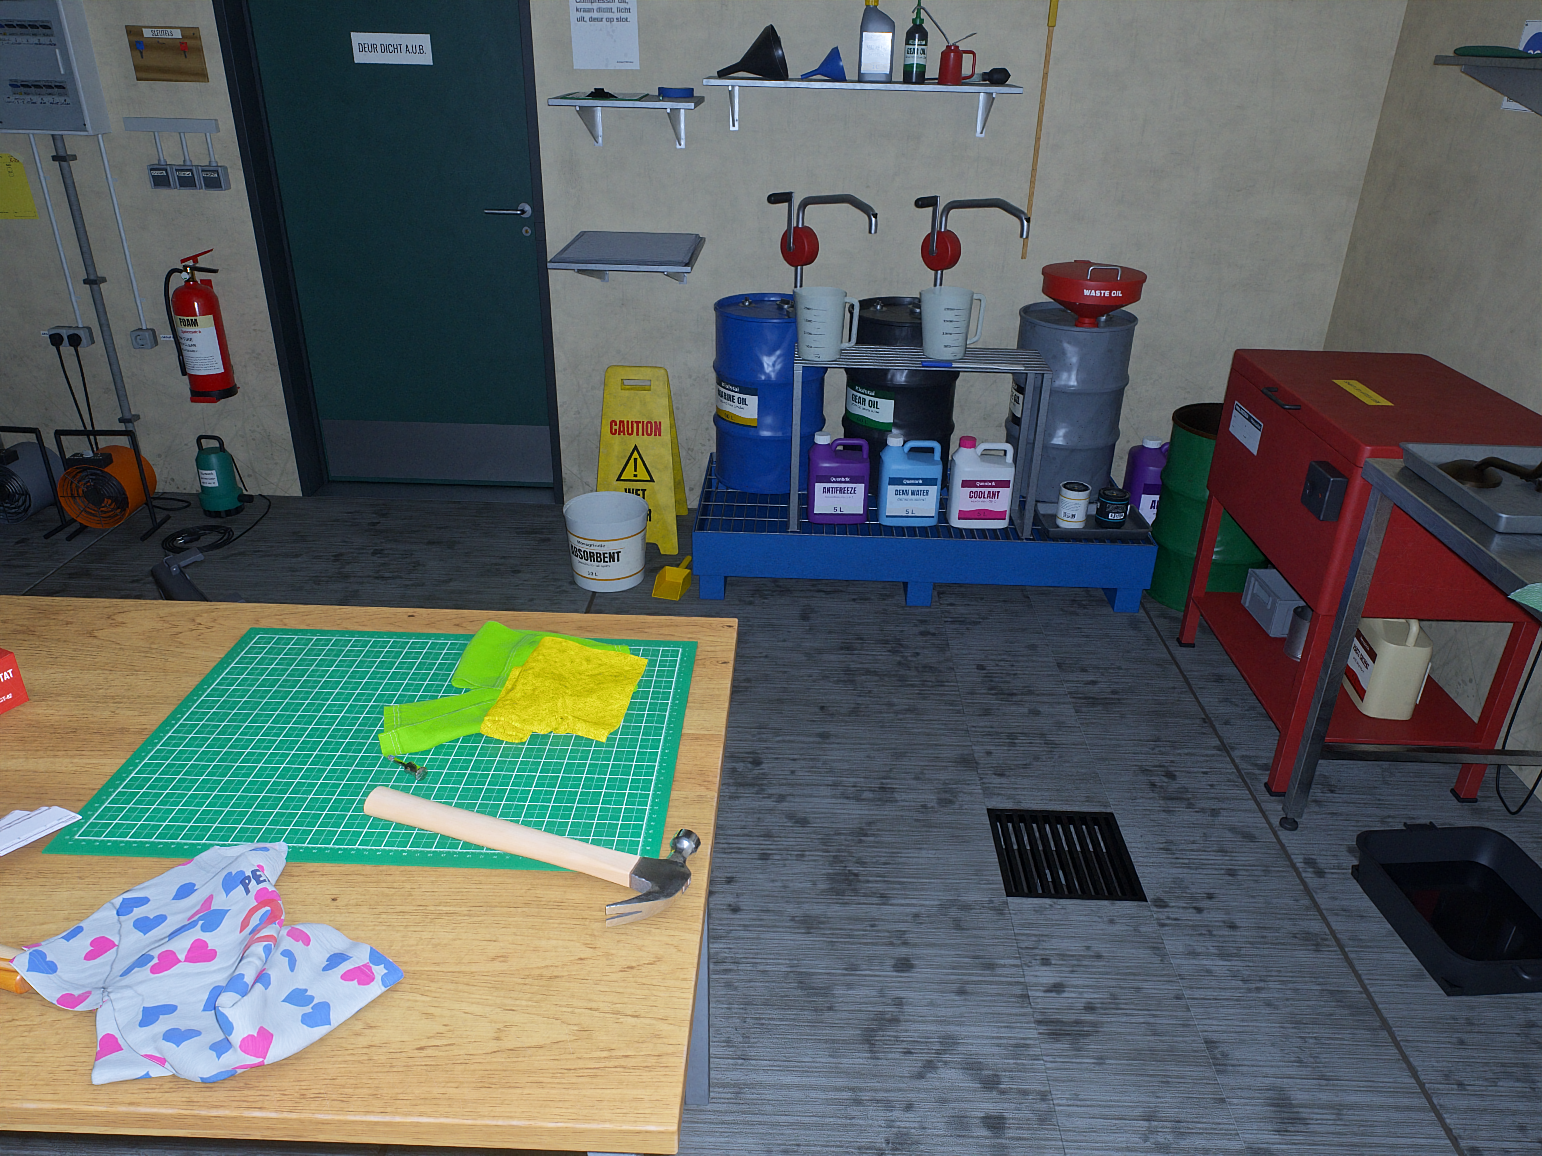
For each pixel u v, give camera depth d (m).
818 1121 1.846
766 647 3.256
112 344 3.908
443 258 3.935
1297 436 2.566
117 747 1.234
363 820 1.127
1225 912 2.312
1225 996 2.109
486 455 4.262
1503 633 2.838
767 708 2.964
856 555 3.427
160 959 0.930
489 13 3.584
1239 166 3.602
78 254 3.810
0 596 1.544
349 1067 0.865
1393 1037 2.039
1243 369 2.889
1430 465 2.050
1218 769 2.765
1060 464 3.633
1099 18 3.421
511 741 1.255
